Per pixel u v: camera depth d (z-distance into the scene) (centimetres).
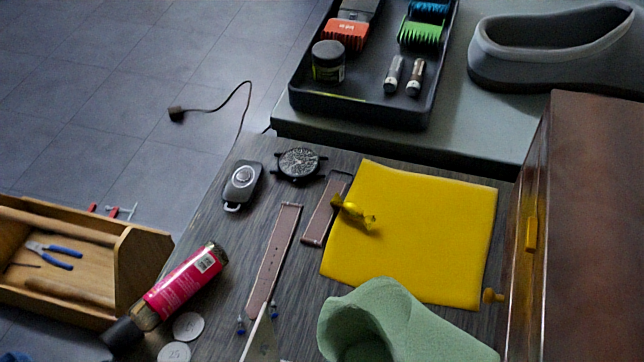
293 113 56.8
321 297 42.6
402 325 39.7
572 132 35.3
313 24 218.6
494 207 47.7
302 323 41.2
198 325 41.2
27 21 227.1
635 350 25.7
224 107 187.2
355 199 48.7
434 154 53.4
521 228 38.2
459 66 61.1
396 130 54.6
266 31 216.5
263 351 31.7
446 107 56.6
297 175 49.8
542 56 53.6
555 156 34.0
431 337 36.0
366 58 62.1
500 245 45.2
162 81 197.7
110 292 139.9
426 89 58.2
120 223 142.0
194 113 185.6
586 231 30.2
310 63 61.1
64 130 182.2
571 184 32.5
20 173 169.8
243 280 43.8
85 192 163.8
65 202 161.4
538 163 37.1
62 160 173.0
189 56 207.2
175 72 201.0
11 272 144.9
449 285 42.8
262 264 44.5
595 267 28.7
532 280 31.2
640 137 34.9
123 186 164.8
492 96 57.5
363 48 62.8
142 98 191.8
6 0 238.8
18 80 201.0
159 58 207.0
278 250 45.3
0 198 140.4
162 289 40.7
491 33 59.0
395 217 47.3
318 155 52.7
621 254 29.2
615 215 30.9
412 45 63.5
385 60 61.8
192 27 220.1
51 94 194.9
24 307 137.1
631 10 52.9
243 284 43.6
